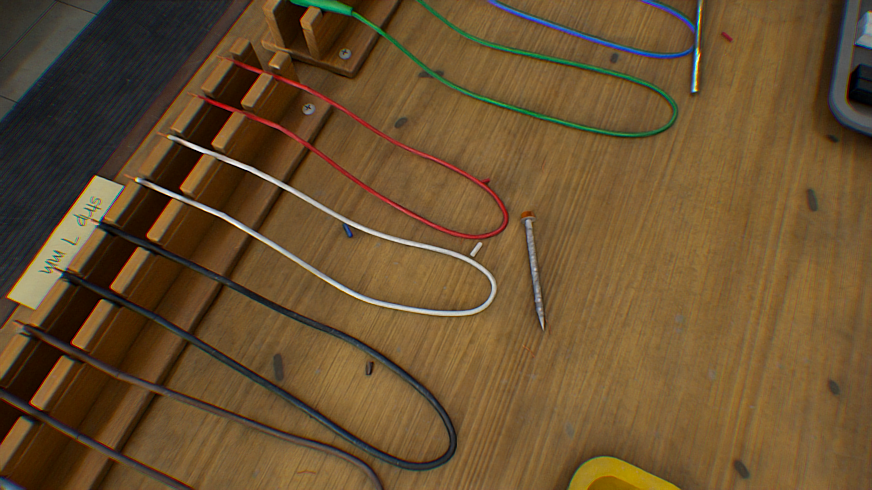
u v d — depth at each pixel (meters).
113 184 0.342
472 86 0.370
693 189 0.335
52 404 0.252
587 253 0.319
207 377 0.293
